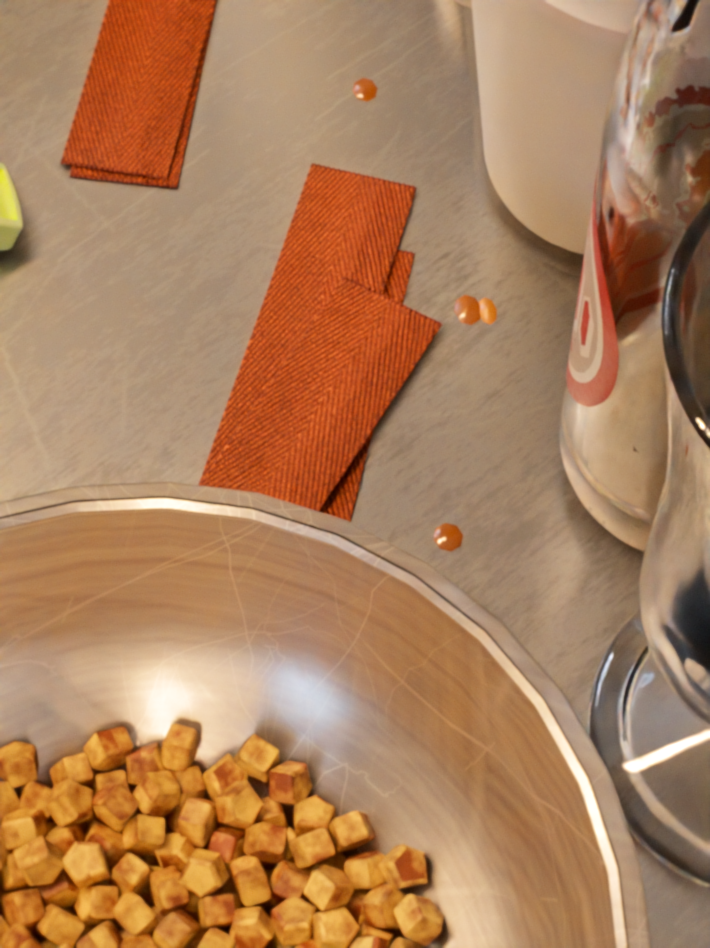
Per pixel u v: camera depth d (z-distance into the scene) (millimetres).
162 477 499
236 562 431
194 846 440
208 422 506
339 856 441
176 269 526
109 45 557
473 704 420
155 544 431
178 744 442
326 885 428
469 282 525
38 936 442
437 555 490
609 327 431
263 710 448
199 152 543
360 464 500
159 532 428
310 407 504
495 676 411
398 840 438
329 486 494
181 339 516
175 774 444
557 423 506
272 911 431
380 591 422
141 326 518
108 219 533
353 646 435
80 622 443
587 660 478
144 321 519
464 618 412
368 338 513
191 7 562
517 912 421
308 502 492
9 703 445
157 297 522
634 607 484
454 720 427
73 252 528
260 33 561
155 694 449
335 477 496
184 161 541
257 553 429
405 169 541
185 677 449
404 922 427
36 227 532
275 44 559
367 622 429
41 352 515
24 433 504
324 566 425
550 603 484
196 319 519
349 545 420
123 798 437
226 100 551
